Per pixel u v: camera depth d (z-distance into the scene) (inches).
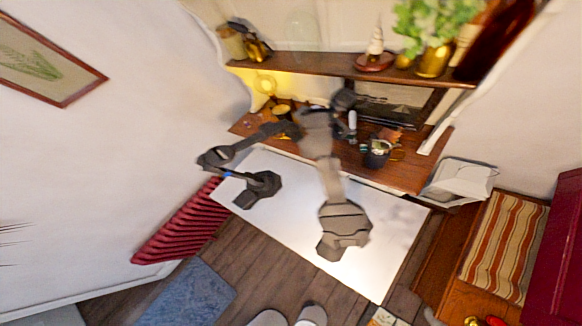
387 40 21.27
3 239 29.45
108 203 38.85
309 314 44.32
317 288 52.30
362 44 22.84
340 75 22.62
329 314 48.57
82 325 62.50
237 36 28.11
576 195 24.90
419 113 27.44
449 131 29.12
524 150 28.46
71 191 33.05
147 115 36.24
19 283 33.95
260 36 29.47
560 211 25.58
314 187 35.66
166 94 36.96
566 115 21.19
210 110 46.37
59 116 27.47
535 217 35.07
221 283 59.27
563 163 27.48
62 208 33.28
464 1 10.71
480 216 37.84
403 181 26.61
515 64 18.88
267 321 45.72
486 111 25.21
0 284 31.95
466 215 43.85
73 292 42.71
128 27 28.34
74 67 26.01
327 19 21.91
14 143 25.54
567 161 26.84
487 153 32.68
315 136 13.66
